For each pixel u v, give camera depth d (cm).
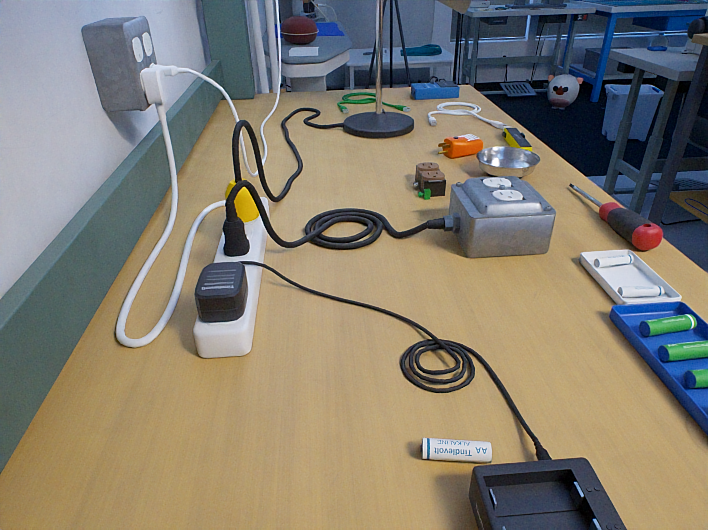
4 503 34.9
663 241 63.3
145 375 45.2
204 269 48.7
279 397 42.6
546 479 33.0
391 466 36.6
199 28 124.7
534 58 479.1
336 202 75.7
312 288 56.4
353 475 36.0
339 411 41.1
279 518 33.4
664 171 220.4
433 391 42.5
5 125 44.5
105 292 52.4
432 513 33.5
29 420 38.0
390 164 88.7
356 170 86.7
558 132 384.8
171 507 34.3
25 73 48.1
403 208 73.4
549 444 37.9
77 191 57.0
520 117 421.6
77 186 57.1
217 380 44.5
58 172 53.1
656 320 47.2
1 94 44.2
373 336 49.1
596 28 492.2
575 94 430.1
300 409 41.4
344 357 46.6
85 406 42.3
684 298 53.1
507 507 31.6
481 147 91.0
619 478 35.3
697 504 33.5
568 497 32.1
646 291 52.2
